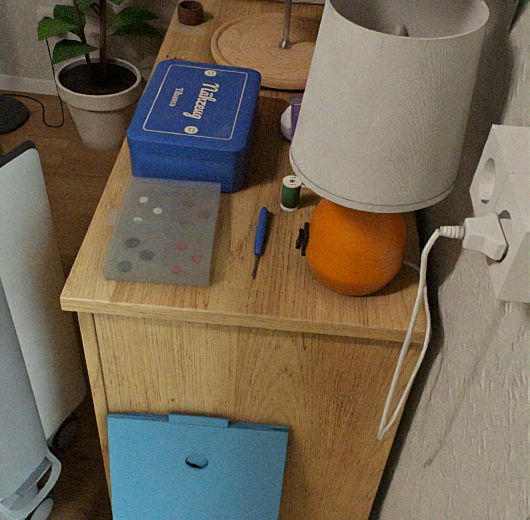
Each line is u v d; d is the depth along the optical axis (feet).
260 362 2.745
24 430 3.654
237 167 2.946
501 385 1.948
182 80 3.253
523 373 1.796
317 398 2.883
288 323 2.522
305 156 2.210
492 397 2.013
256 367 2.769
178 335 2.665
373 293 2.629
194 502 3.288
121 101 7.217
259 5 4.517
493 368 2.024
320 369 2.748
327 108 2.055
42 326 3.532
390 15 2.272
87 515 4.632
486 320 2.123
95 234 2.781
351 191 2.139
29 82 8.415
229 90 3.214
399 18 2.276
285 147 3.333
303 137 2.205
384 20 2.285
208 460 3.126
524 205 1.560
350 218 2.410
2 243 3.023
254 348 2.688
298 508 3.532
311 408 2.935
